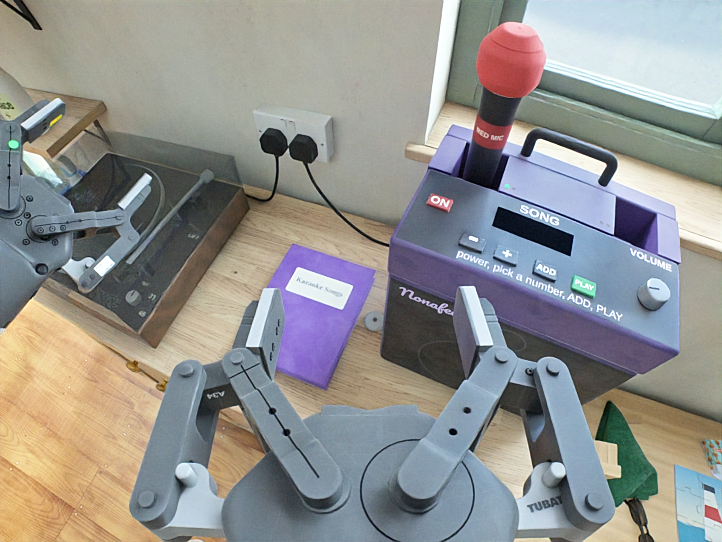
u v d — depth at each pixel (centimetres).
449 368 54.5
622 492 77.3
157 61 68.4
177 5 56.2
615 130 60.3
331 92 61.6
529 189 40.6
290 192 88.3
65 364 148.8
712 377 79.6
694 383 84.4
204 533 9.9
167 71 69.9
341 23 50.6
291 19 52.6
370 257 76.2
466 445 10.3
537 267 34.7
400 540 8.8
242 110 72.2
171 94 75.1
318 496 9.1
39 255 23.2
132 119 87.1
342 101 62.3
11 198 21.8
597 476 9.6
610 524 77.4
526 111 65.4
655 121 57.5
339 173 77.1
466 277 36.2
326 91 61.8
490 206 39.2
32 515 117.0
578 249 36.1
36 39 74.7
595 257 35.6
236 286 73.2
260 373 13.2
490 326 15.3
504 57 29.3
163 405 12.1
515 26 29.1
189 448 11.4
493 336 14.9
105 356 151.2
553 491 10.1
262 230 80.4
